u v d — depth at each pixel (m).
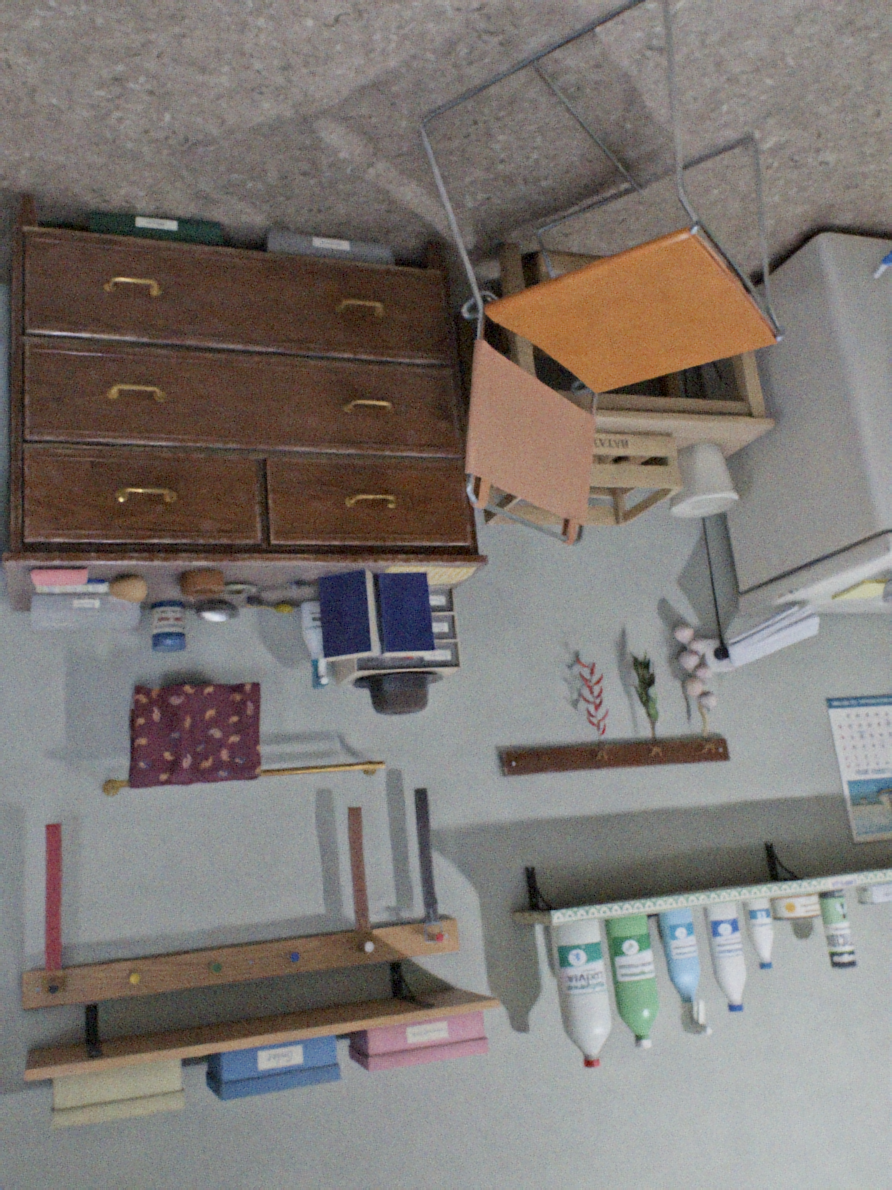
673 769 2.670
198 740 2.216
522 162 2.192
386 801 2.398
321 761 2.374
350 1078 2.210
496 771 2.508
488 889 2.422
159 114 1.950
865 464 2.370
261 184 2.177
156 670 2.308
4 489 2.308
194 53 1.813
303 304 2.252
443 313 2.365
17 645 2.227
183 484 2.051
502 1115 2.293
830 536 2.474
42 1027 2.048
